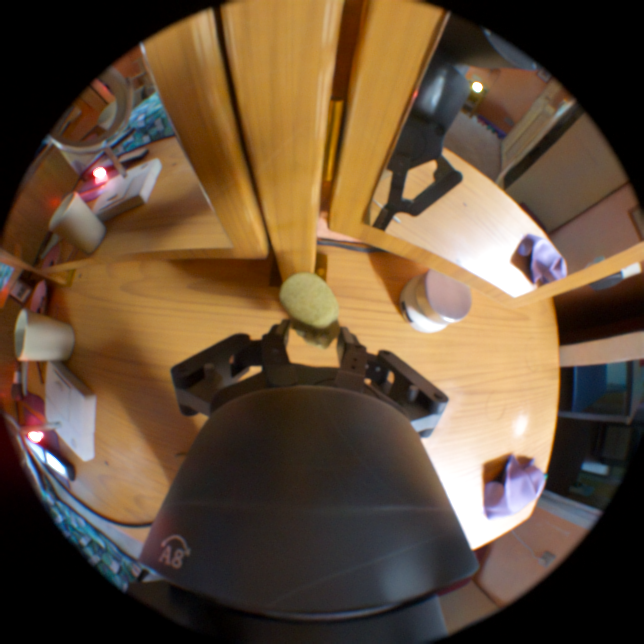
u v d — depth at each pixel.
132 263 0.209
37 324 0.106
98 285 0.198
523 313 0.245
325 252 0.230
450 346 0.223
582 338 0.550
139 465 0.164
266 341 0.125
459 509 0.185
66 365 0.169
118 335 0.191
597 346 0.166
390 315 0.223
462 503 0.187
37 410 0.133
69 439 0.127
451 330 0.227
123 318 0.195
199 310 0.207
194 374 0.083
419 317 0.201
